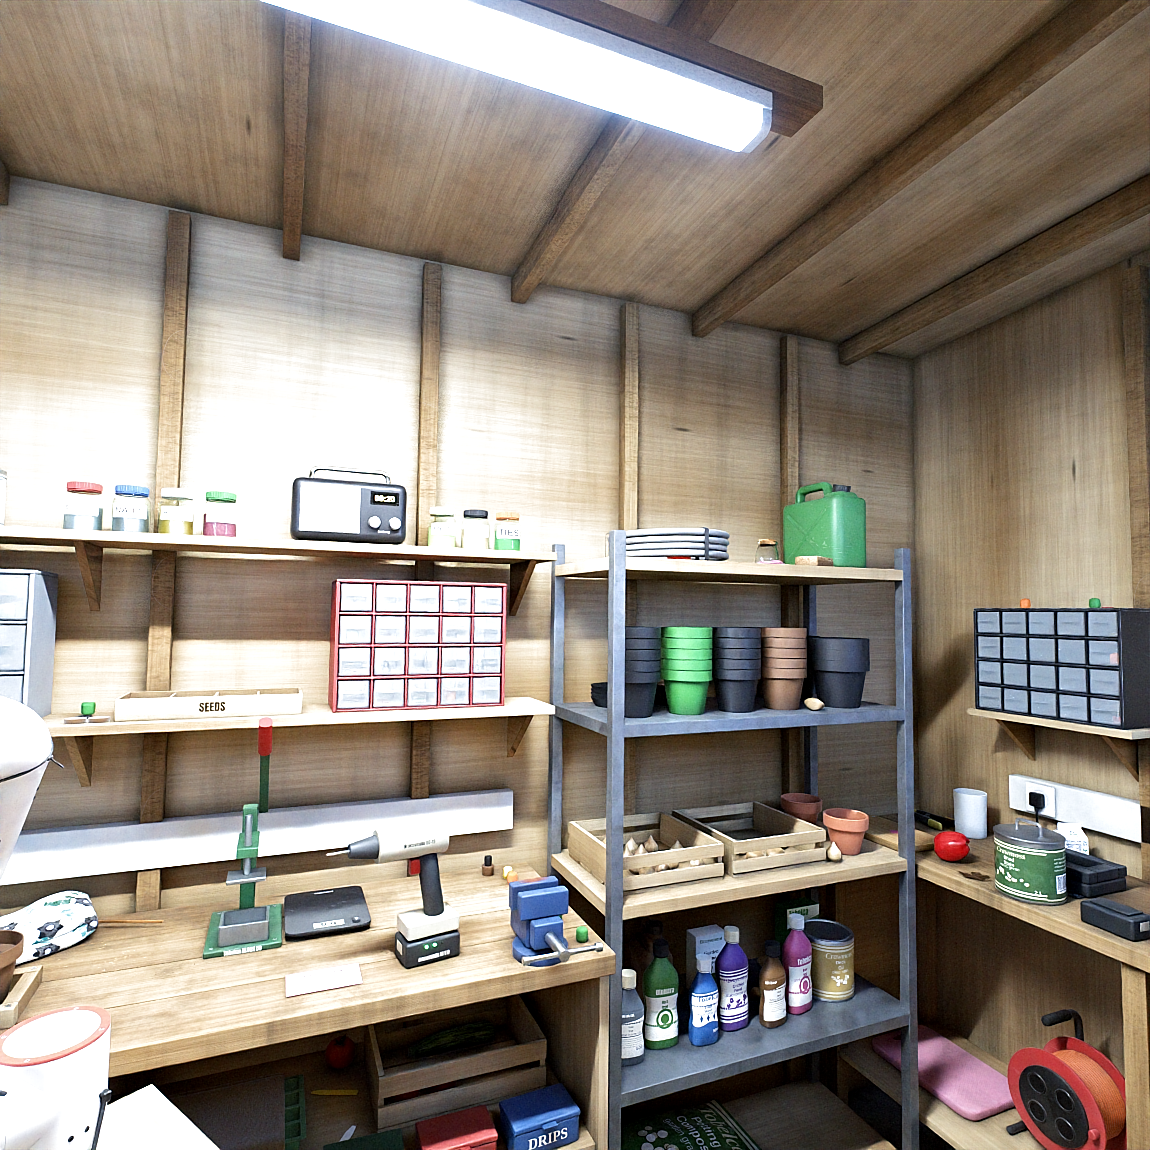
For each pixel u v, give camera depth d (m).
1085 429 2.021
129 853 1.540
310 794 1.728
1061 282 2.055
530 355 2.009
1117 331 1.952
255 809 1.516
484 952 1.378
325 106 1.367
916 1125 1.848
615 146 1.379
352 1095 1.517
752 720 1.712
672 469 2.172
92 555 1.465
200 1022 1.133
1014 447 2.217
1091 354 2.013
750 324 2.303
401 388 1.863
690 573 1.716
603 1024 1.395
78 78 1.296
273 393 1.740
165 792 1.604
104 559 1.587
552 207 1.685
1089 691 1.802
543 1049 1.541
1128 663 1.738
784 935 2.058
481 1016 1.744
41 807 1.520
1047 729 2.092
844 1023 1.809
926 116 1.407
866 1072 2.083
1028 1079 1.778
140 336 1.635
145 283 1.645
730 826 2.073
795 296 2.122
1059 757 2.057
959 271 1.989
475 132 1.439
